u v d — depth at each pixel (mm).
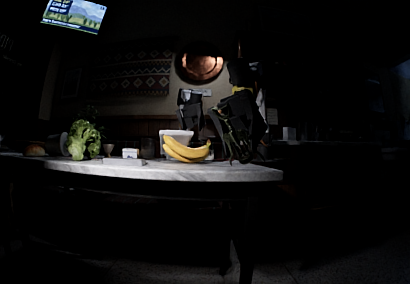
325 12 1670
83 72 1653
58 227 1104
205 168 453
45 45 1430
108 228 1092
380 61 1603
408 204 1241
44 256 806
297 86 1588
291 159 1105
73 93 1632
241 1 1688
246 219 428
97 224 1095
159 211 1073
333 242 1120
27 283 488
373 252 808
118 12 1714
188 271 1011
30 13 1021
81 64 1679
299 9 1674
